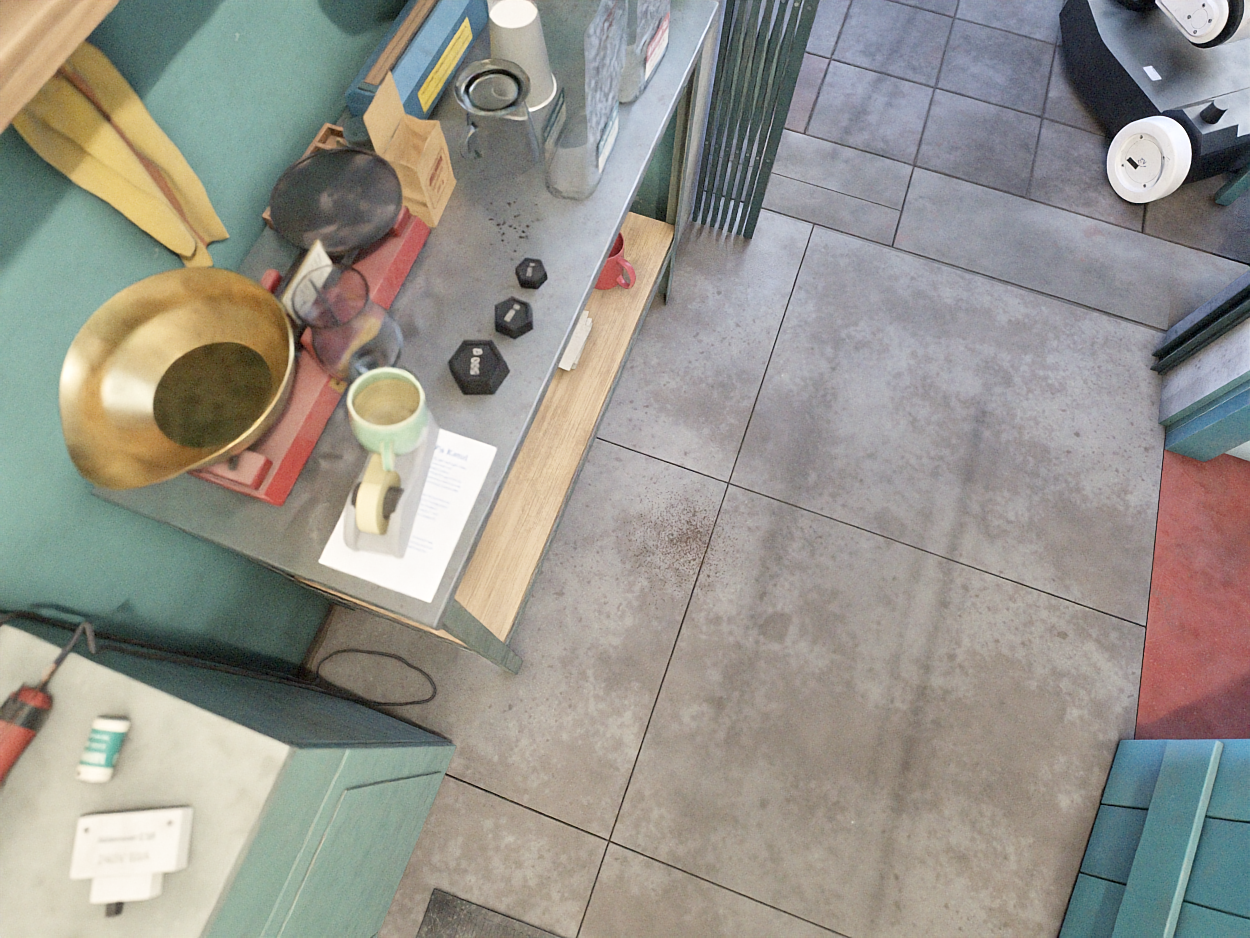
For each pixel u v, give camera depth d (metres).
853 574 1.498
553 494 1.283
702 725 1.389
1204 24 1.701
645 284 1.443
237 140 0.817
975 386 1.659
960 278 1.766
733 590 1.483
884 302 1.738
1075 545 1.526
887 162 1.895
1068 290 1.758
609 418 1.618
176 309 0.686
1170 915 1.046
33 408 0.683
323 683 1.407
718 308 1.725
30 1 0.472
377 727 1.065
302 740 0.690
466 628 0.898
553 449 1.314
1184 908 1.045
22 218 0.613
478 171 0.929
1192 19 1.723
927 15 2.098
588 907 1.276
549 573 1.491
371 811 0.914
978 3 2.121
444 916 1.263
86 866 0.555
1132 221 1.840
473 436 0.796
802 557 1.510
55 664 0.611
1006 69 2.024
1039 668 1.434
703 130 1.564
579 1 1.045
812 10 1.221
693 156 1.551
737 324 1.710
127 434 0.647
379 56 0.900
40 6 0.453
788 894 1.287
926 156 1.905
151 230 0.712
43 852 0.574
